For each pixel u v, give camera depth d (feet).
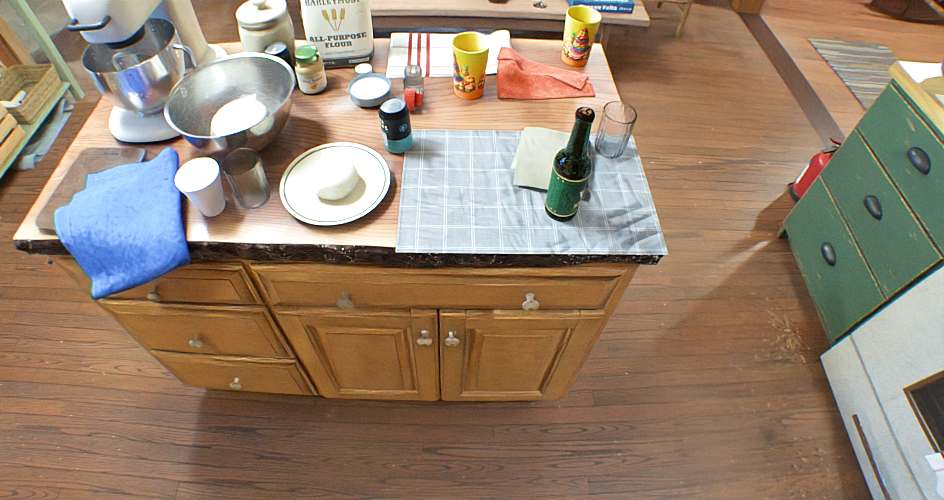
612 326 5.985
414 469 4.949
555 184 2.783
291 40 3.626
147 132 3.235
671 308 6.146
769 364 5.699
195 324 3.628
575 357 4.088
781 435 5.174
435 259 2.913
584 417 5.320
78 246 2.692
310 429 5.141
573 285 3.179
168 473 4.741
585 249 2.877
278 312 3.488
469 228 2.940
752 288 6.346
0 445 4.762
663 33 9.996
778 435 5.175
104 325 5.701
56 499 4.489
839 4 11.703
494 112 3.559
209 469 4.806
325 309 3.485
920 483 4.092
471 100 3.631
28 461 4.684
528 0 7.635
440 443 5.119
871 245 4.903
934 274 4.044
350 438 5.109
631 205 3.085
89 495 4.536
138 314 3.521
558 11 7.466
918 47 10.630
